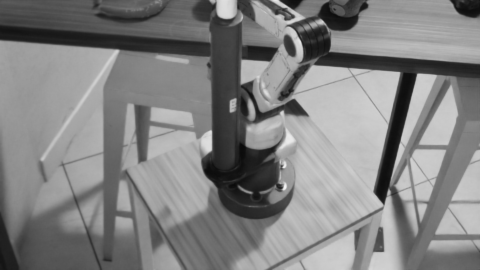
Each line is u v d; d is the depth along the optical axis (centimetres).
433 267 270.0
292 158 180.8
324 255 267.3
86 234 260.1
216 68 131.7
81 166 279.0
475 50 194.7
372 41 191.6
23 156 248.4
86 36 180.9
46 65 252.1
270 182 166.1
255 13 137.2
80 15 183.6
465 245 278.3
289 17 129.4
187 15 188.8
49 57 252.8
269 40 186.7
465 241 279.5
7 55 226.9
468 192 295.4
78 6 185.7
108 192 232.4
